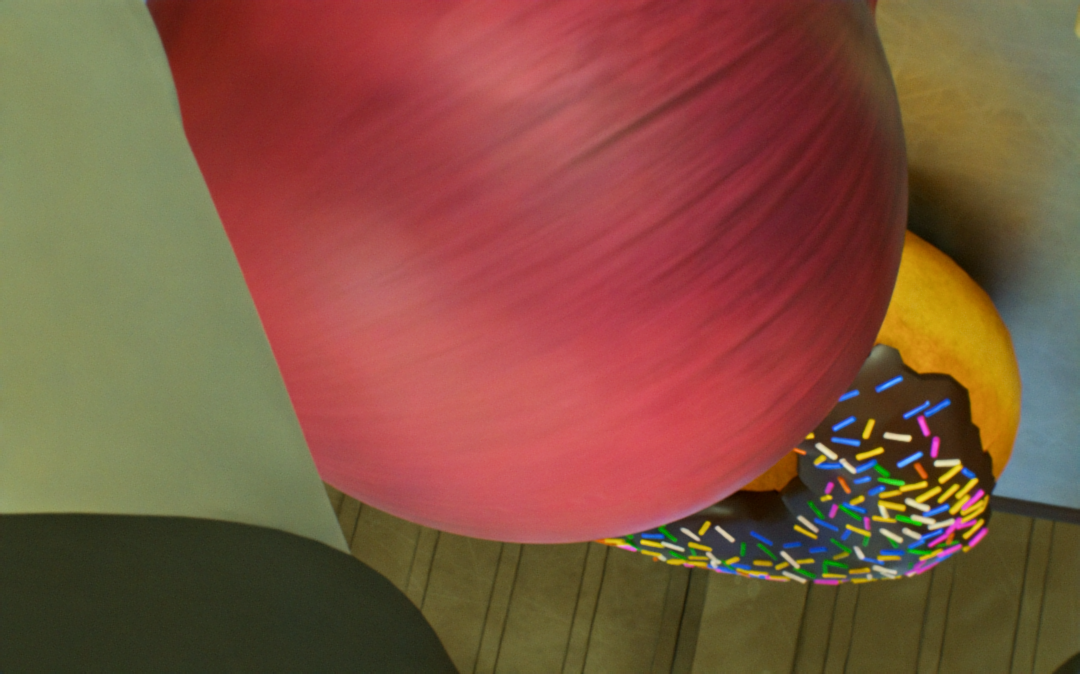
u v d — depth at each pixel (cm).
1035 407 39.4
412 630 7.4
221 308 8.4
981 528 36.5
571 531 24.7
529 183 22.0
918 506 34.7
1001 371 34.2
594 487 23.8
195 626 6.7
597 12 22.1
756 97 22.5
